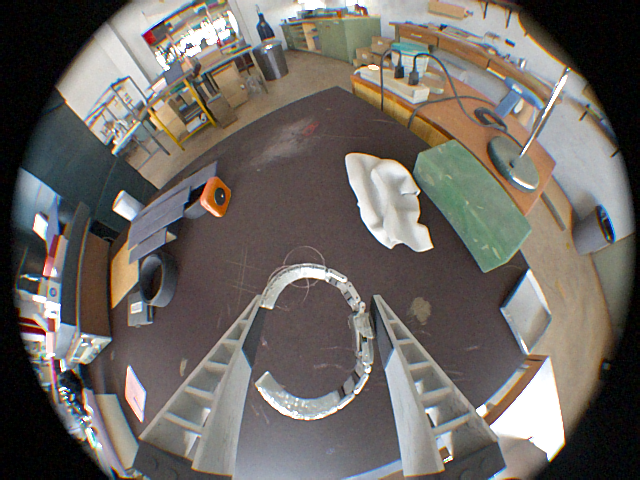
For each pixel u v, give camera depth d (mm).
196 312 283
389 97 390
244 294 280
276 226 311
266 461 172
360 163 301
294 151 370
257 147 400
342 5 1421
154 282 325
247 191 353
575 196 636
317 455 173
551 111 469
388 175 285
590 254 546
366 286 255
